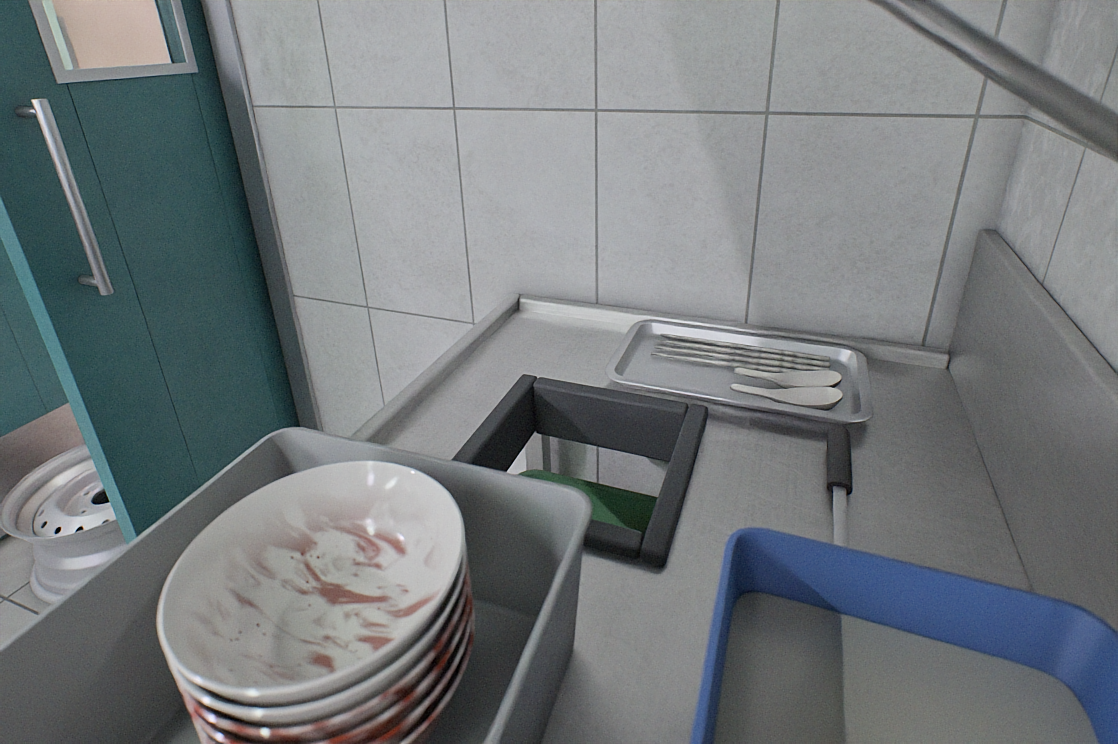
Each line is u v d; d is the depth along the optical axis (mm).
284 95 1150
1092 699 360
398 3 996
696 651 489
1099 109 293
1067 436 502
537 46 940
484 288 1149
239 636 390
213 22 1132
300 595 432
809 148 854
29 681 368
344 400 1416
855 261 889
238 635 390
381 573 447
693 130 902
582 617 521
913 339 900
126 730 425
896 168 824
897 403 795
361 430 740
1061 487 501
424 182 1109
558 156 995
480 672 475
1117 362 483
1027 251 690
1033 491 551
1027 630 384
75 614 390
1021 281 645
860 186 849
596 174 983
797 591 436
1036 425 561
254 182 1246
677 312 1023
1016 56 297
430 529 442
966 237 825
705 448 724
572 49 922
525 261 1094
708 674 338
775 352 912
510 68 969
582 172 991
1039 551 526
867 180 843
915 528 600
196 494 470
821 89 821
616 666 480
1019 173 747
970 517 611
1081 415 484
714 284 981
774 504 636
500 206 1070
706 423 769
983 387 713
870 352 898
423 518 448
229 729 326
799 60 818
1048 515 518
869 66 791
